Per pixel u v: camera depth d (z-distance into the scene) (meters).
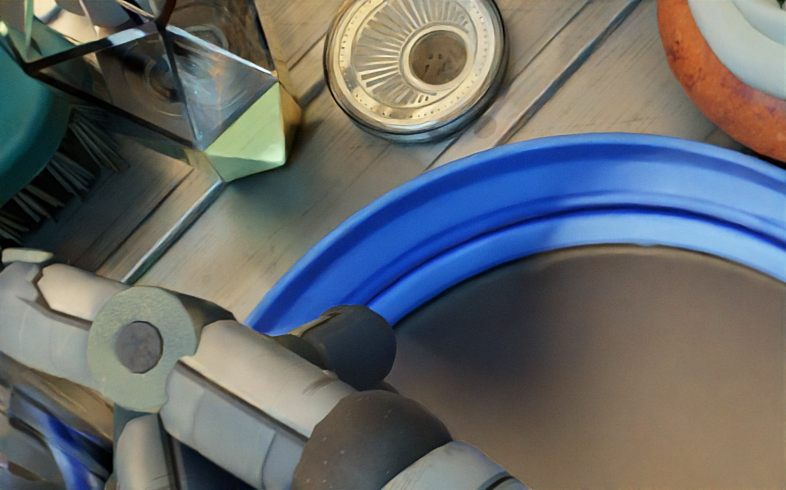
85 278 0.243
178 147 0.385
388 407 0.222
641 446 0.371
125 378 0.233
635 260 0.388
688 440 0.369
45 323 0.239
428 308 0.396
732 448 0.366
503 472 0.220
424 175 0.373
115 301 0.235
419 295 0.392
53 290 0.241
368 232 0.381
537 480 0.374
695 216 0.379
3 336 0.243
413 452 0.218
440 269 0.389
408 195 0.374
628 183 0.378
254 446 0.224
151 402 0.231
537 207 0.389
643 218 0.380
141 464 0.241
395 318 0.393
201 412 0.228
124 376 0.233
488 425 0.382
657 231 0.381
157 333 0.232
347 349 0.277
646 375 0.377
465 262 0.390
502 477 0.218
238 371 0.228
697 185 0.373
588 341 0.383
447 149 0.413
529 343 0.387
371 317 0.283
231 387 0.227
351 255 0.385
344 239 0.376
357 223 0.373
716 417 0.370
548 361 0.384
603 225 0.383
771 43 0.334
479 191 0.383
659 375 0.376
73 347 0.238
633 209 0.384
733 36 0.337
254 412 0.225
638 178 0.377
